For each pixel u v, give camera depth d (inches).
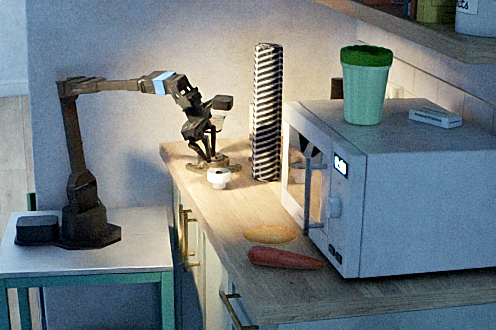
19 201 195.37
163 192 112.63
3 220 184.71
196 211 88.59
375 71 72.85
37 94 102.82
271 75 90.06
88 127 106.32
